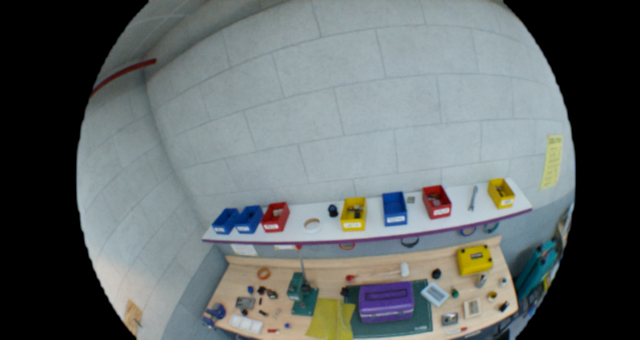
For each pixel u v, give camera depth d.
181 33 0.799
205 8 0.724
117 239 0.710
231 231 1.123
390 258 1.315
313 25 0.759
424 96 0.837
